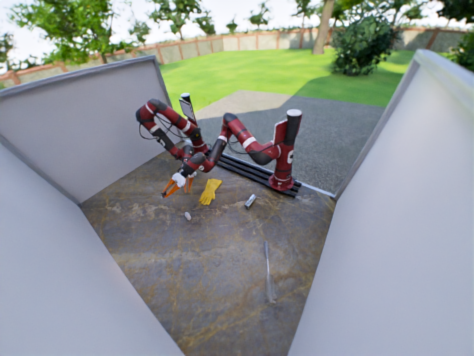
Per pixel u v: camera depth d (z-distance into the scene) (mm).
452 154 244
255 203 1220
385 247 332
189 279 871
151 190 1420
